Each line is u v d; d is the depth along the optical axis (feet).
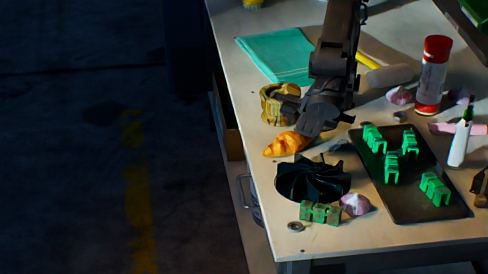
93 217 9.406
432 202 5.407
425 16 7.699
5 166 10.215
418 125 6.181
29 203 9.613
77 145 10.590
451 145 5.640
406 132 5.860
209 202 9.631
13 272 8.647
